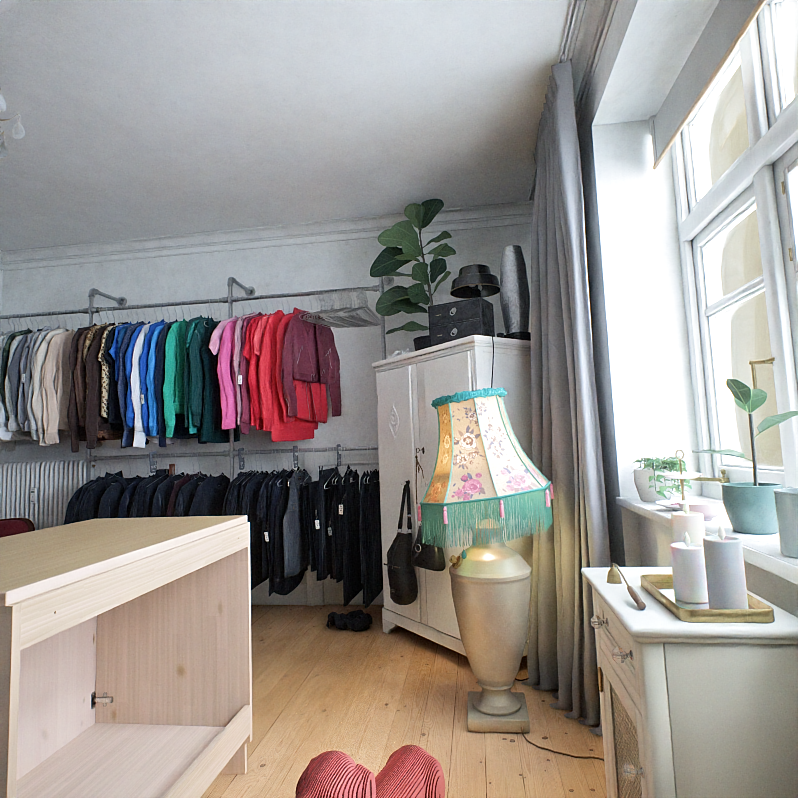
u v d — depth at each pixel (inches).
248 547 74.66
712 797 34.76
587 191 98.88
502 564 81.25
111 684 75.46
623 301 89.69
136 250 165.70
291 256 159.28
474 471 80.78
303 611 142.64
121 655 75.64
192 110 102.97
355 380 153.28
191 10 79.71
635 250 90.18
